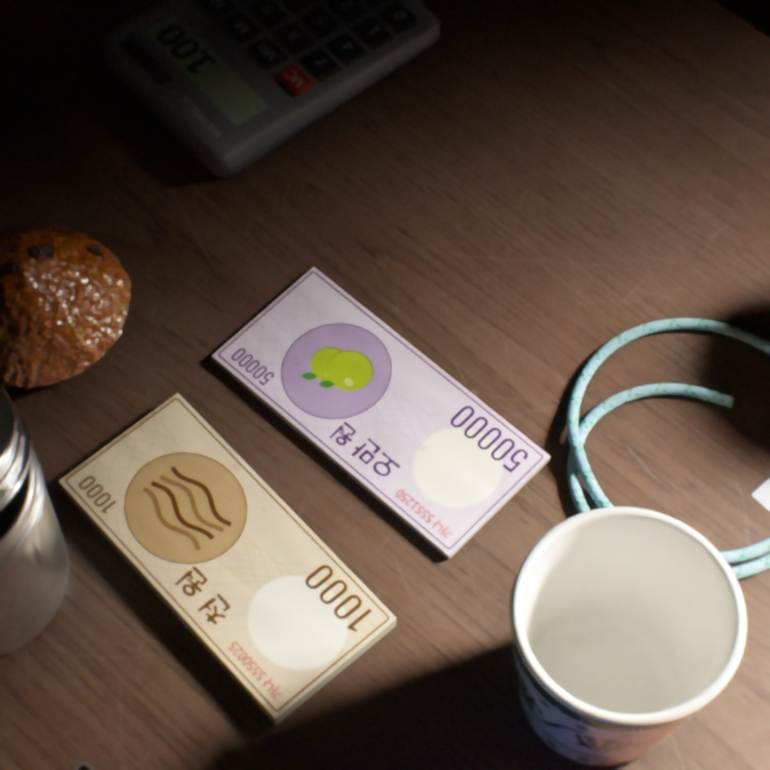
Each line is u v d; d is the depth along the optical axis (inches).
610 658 30.74
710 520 32.24
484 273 34.54
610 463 32.73
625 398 33.13
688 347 33.86
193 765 30.05
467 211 35.19
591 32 37.26
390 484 32.26
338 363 33.38
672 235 35.00
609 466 32.70
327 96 35.68
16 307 31.39
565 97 36.49
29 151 35.69
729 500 32.42
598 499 32.16
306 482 32.46
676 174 35.66
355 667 30.87
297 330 33.69
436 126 36.11
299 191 35.35
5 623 29.72
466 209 35.21
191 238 34.81
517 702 30.63
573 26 37.33
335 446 32.59
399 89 36.52
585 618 30.89
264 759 30.11
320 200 35.26
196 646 31.01
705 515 32.28
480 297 34.30
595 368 33.46
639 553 29.04
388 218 35.09
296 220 35.04
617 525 28.42
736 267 34.69
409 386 33.18
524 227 35.04
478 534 32.04
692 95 36.56
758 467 32.73
